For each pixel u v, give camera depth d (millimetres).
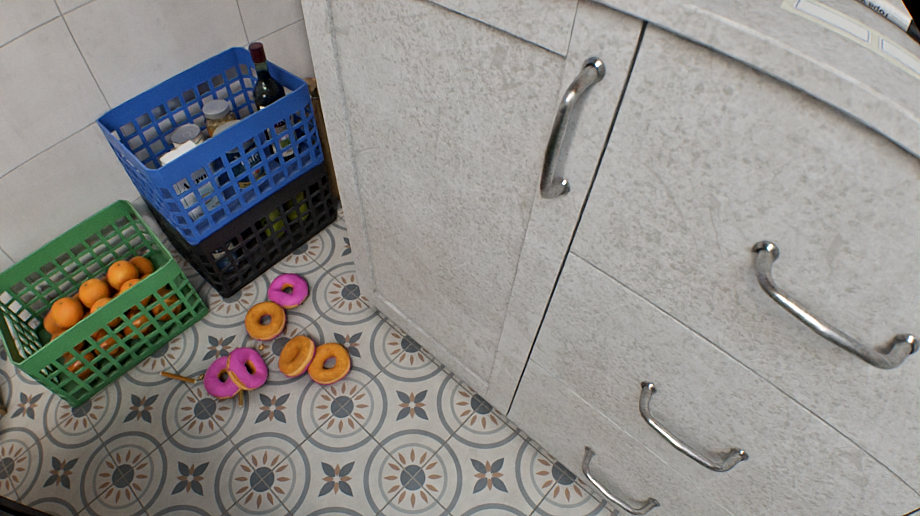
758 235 362
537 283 615
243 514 946
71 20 895
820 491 466
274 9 1235
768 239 357
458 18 452
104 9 932
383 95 614
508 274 664
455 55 486
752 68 292
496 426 1049
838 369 373
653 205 419
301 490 975
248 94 1335
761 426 479
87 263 1198
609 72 371
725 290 416
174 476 988
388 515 946
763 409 464
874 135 259
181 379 1111
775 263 365
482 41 450
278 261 1316
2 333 942
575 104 413
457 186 623
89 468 993
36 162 1006
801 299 365
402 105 600
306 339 1100
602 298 544
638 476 732
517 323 712
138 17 996
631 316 528
